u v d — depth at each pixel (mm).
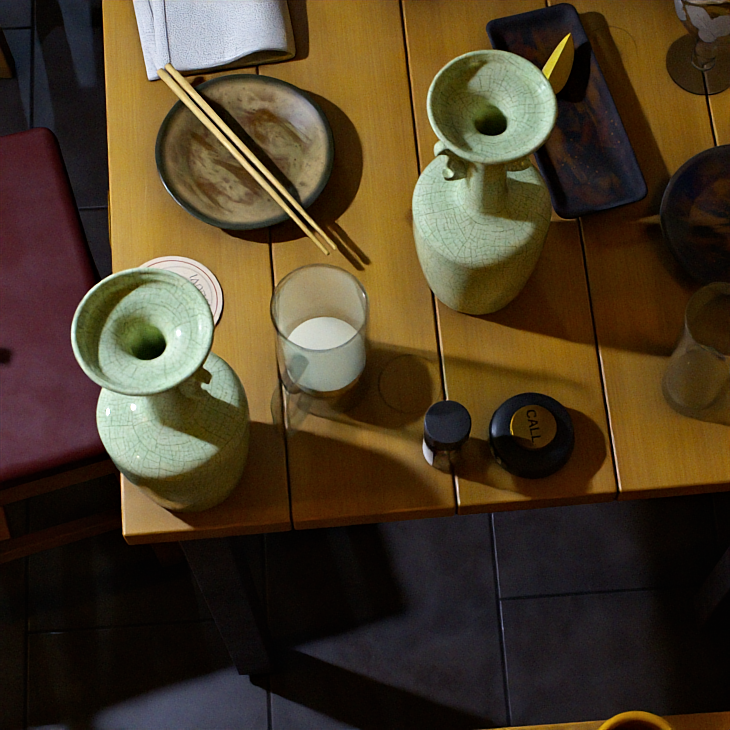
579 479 1325
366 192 1400
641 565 2040
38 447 1563
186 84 1392
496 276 1271
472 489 1315
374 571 2009
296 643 1969
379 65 1445
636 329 1376
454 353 1355
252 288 1360
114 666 1942
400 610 1994
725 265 1394
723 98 1463
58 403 1580
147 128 1404
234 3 1432
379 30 1458
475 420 1336
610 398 1352
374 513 1302
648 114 1451
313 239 1352
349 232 1385
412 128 1426
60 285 1623
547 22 1462
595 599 2020
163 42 1421
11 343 1598
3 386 1582
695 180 1414
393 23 1461
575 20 1457
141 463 1169
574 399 1349
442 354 1354
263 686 1948
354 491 1306
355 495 1305
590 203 1403
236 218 1363
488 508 1324
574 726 1255
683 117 1452
